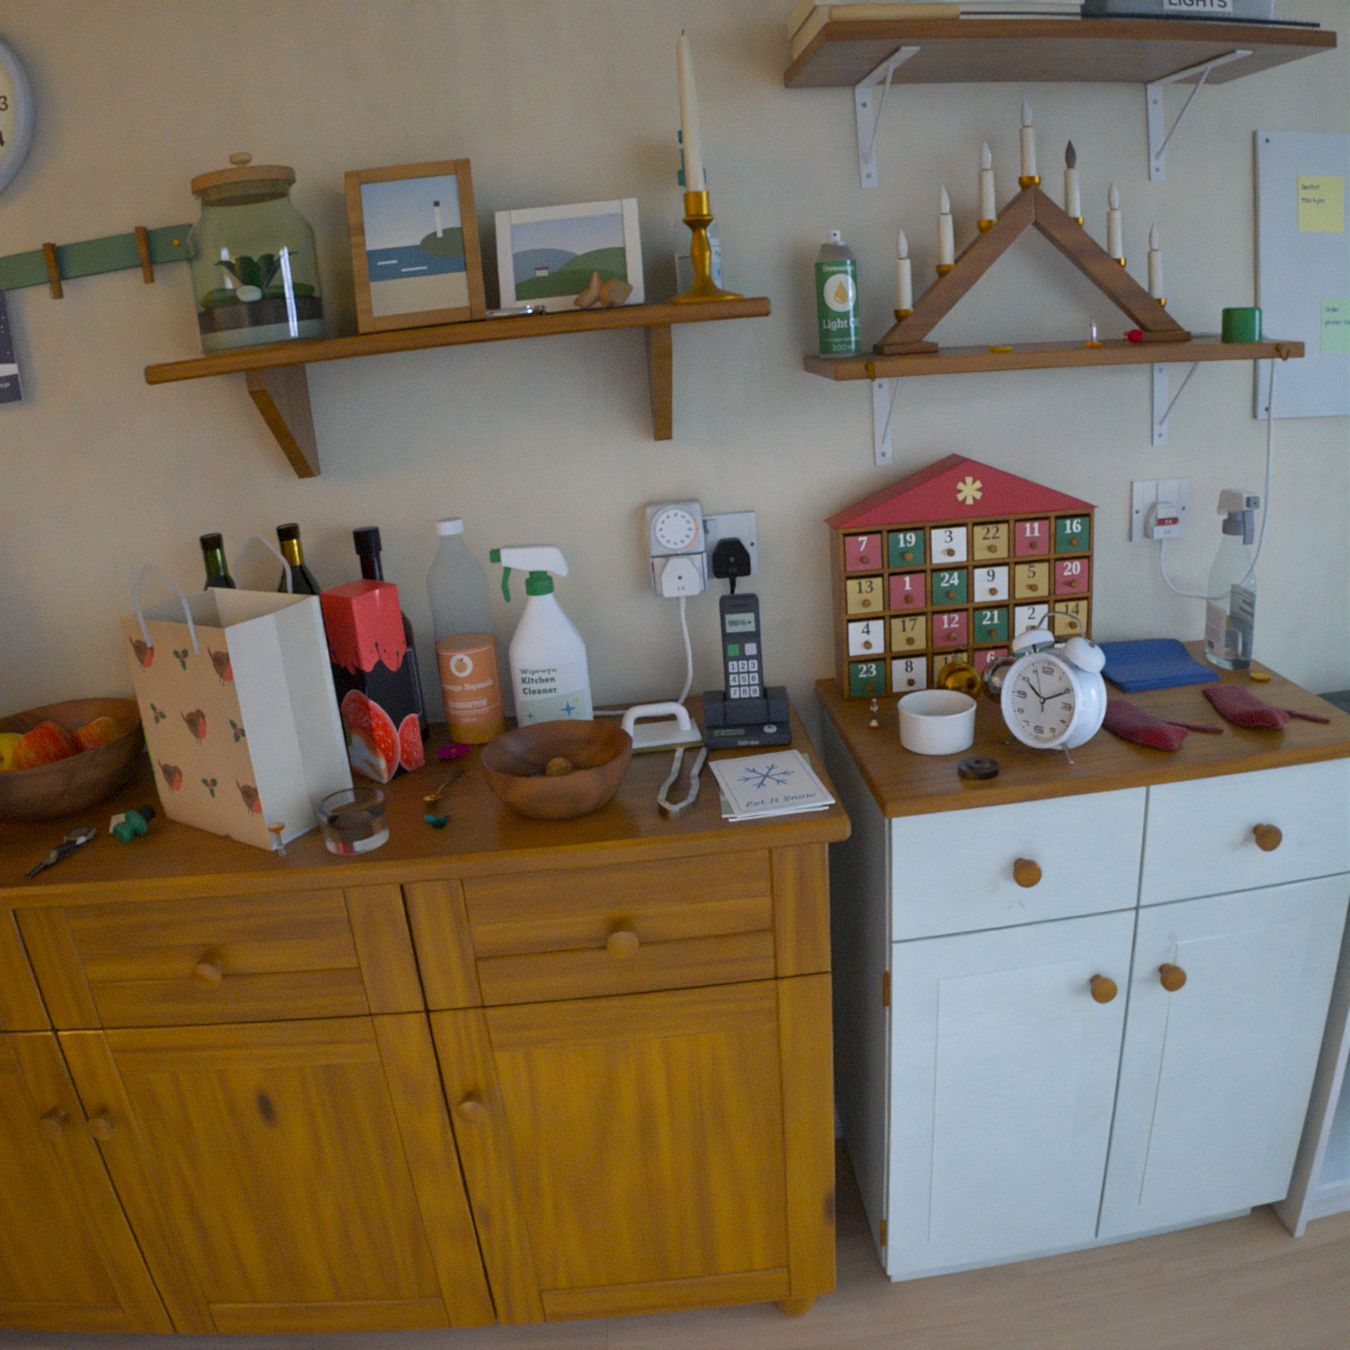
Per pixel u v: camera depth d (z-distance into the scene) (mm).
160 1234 1300
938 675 1396
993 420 1462
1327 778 1209
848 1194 1652
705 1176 1308
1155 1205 1398
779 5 1289
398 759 1344
